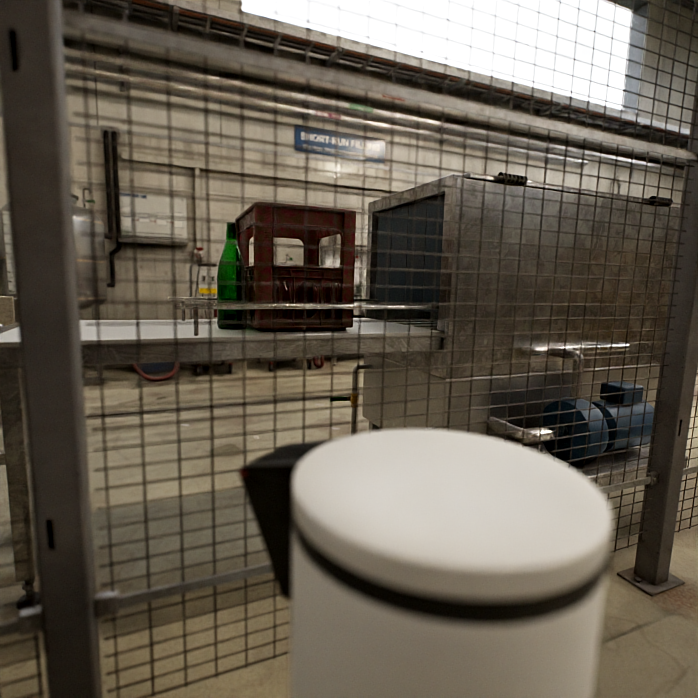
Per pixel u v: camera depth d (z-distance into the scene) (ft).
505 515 1.212
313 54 14.203
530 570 1.041
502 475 1.455
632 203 5.416
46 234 1.835
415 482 1.386
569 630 1.118
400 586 1.076
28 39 1.724
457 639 1.058
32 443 1.920
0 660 3.053
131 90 12.547
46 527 1.988
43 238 1.833
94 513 4.980
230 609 3.580
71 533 2.030
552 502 1.295
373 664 1.136
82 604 2.092
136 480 5.817
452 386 4.731
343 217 4.343
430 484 1.374
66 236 1.869
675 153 3.391
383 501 1.272
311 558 1.265
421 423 5.134
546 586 1.061
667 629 3.487
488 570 1.030
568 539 1.134
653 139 21.070
